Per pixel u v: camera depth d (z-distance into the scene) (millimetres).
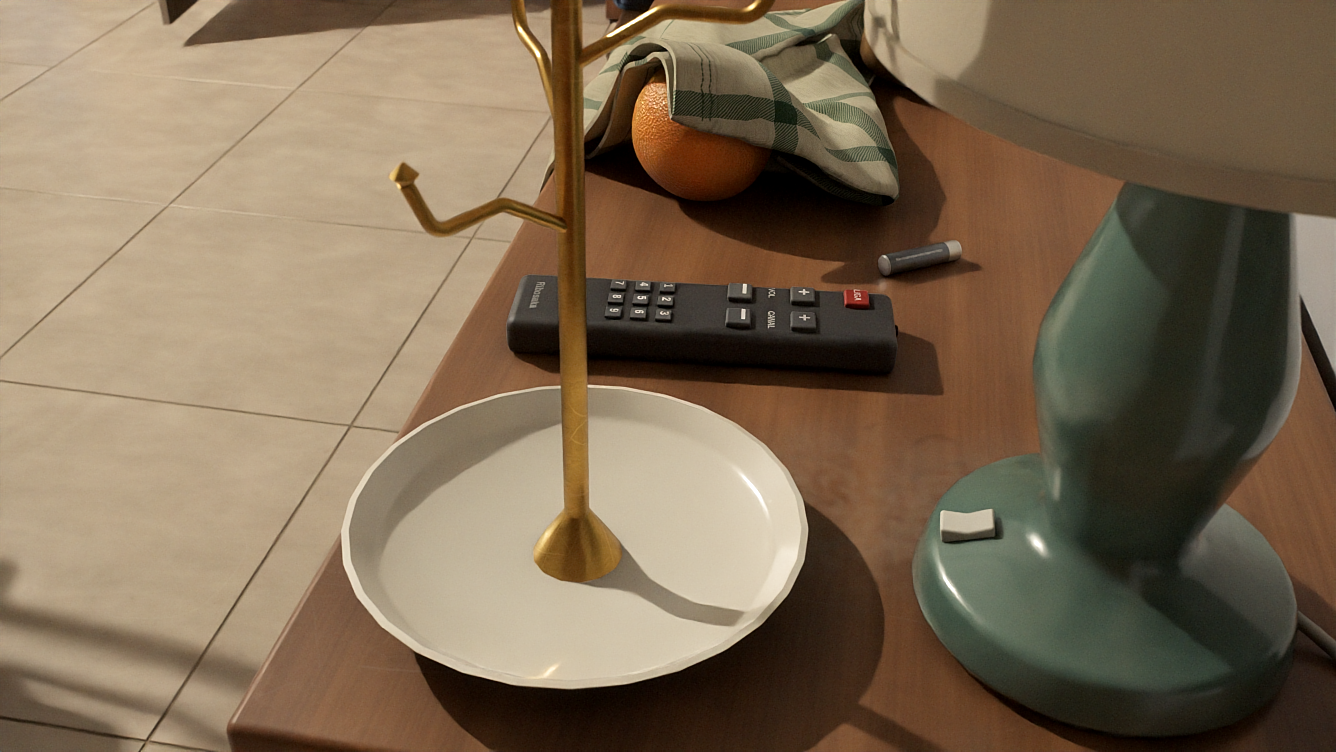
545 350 573
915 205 708
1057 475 409
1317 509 501
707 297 586
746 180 682
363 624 440
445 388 555
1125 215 366
